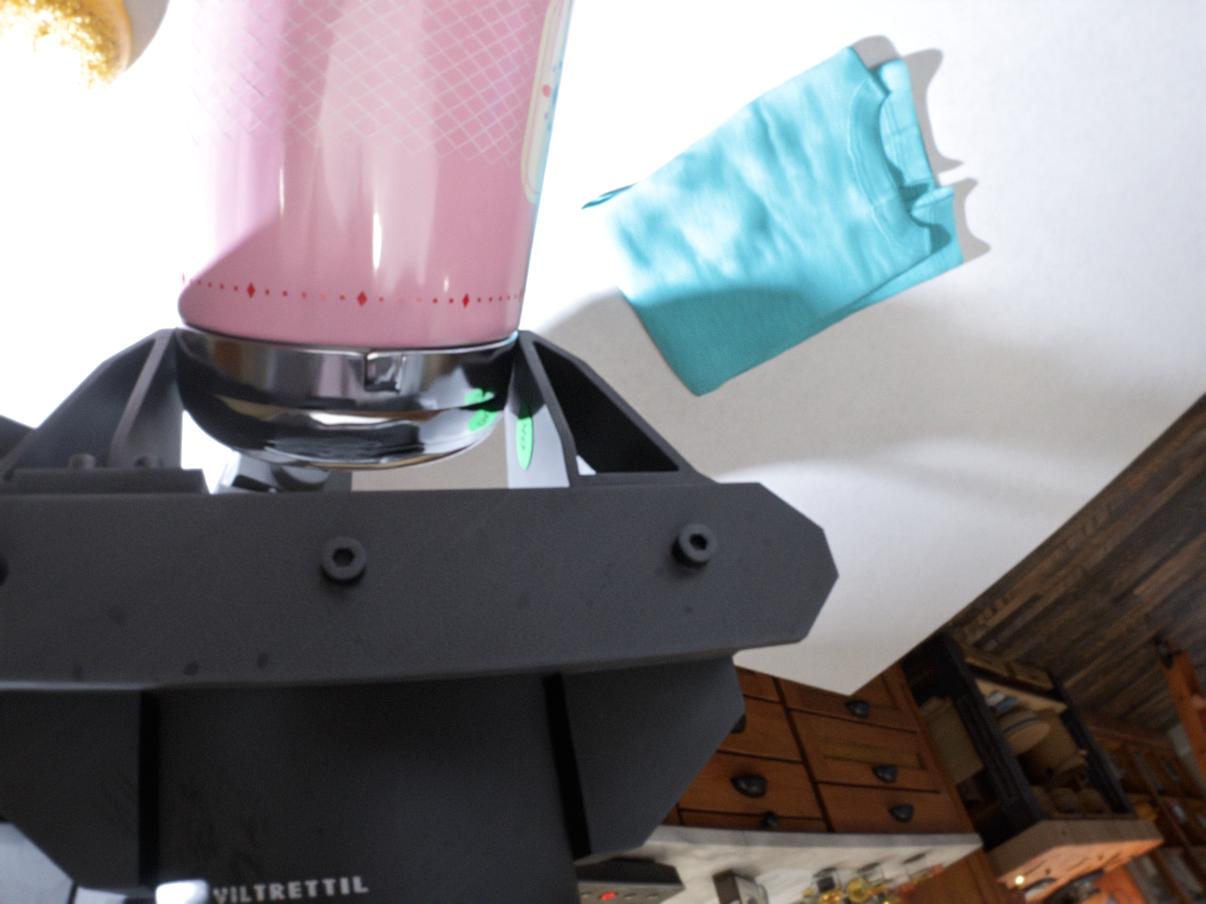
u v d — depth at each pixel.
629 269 0.498
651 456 0.139
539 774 0.095
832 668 0.922
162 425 0.123
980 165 0.500
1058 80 0.461
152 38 0.360
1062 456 0.736
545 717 0.105
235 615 0.071
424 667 0.073
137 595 0.069
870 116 0.459
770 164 0.468
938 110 0.468
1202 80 0.473
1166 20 0.439
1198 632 3.465
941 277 0.561
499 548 0.082
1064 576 2.672
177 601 0.070
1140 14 0.434
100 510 0.073
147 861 0.084
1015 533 0.810
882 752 1.811
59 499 0.072
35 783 0.082
